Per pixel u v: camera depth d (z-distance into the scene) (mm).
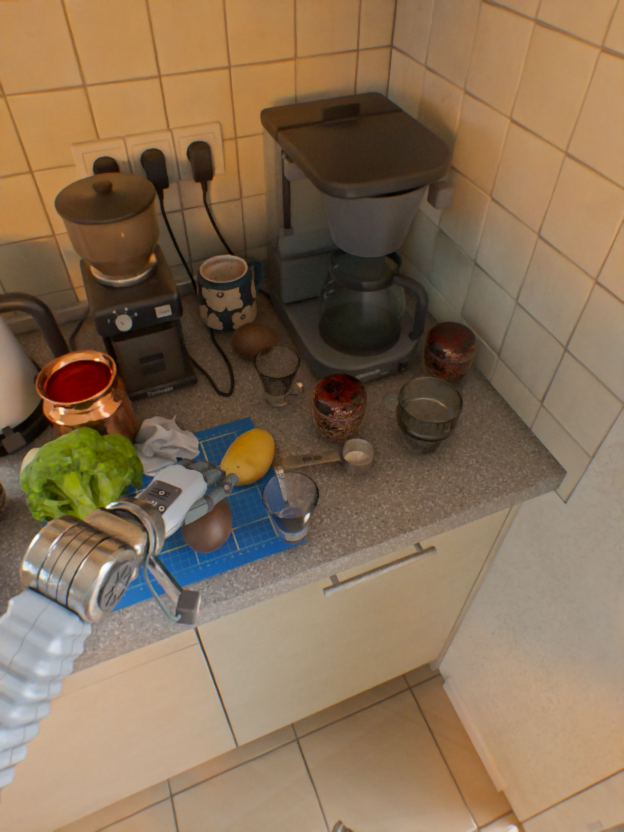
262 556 696
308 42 852
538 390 795
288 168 760
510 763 1218
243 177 960
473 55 733
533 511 885
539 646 977
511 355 831
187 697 941
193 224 985
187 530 667
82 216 693
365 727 1382
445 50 782
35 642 427
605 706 848
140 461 718
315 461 767
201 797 1288
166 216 935
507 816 1264
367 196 662
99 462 645
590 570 794
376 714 1401
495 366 881
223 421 848
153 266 796
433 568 957
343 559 704
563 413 759
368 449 793
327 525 729
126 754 1021
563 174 648
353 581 762
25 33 721
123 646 645
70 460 625
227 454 749
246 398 879
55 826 1151
